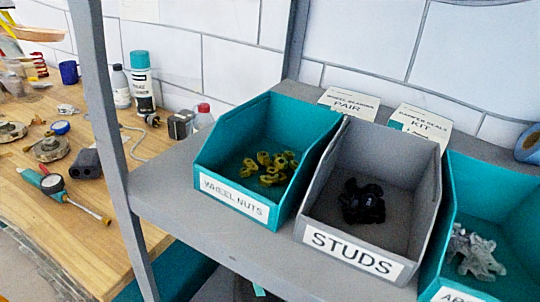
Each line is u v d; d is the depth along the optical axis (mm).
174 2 864
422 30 590
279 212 320
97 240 584
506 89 553
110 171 357
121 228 428
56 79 1259
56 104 1055
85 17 247
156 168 417
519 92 547
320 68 745
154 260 634
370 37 651
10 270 1399
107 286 503
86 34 257
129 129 950
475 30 533
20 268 1408
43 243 555
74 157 800
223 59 878
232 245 320
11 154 769
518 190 344
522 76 535
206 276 928
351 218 346
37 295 1304
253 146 483
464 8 526
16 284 1345
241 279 597
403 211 386
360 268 304
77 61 1275
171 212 351
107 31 1075
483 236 355
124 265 545
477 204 378
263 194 387
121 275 527
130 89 1167
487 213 377
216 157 403
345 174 442
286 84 749
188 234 343
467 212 390
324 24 688
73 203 638
